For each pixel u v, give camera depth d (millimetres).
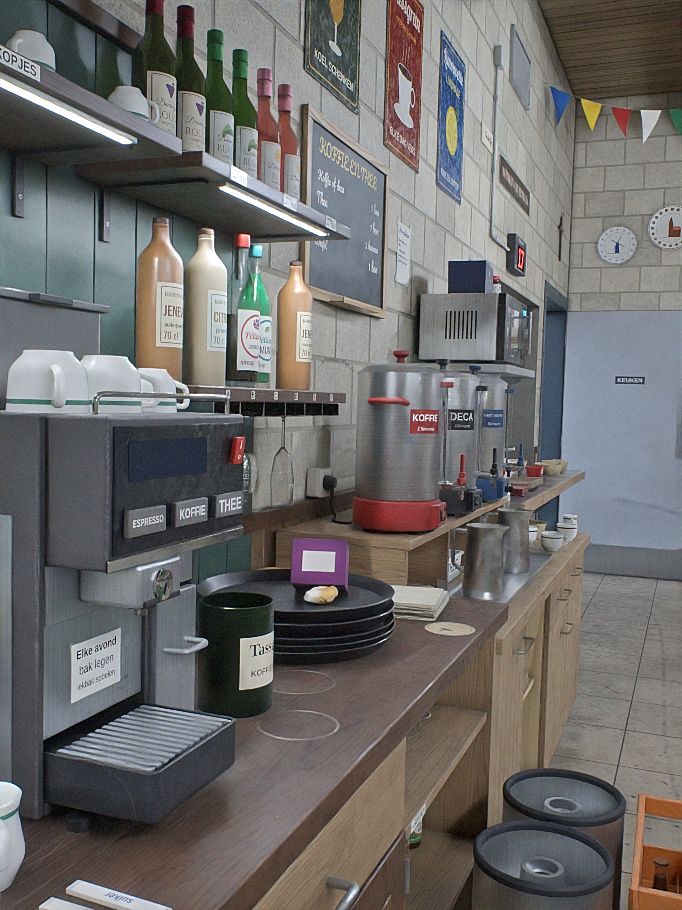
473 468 2678
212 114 1684
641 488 7070
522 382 6131
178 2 1806
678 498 6975
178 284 1522
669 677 4484
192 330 1602
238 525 1090
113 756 885
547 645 2954
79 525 860
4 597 880
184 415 973
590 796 1871
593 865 1593
